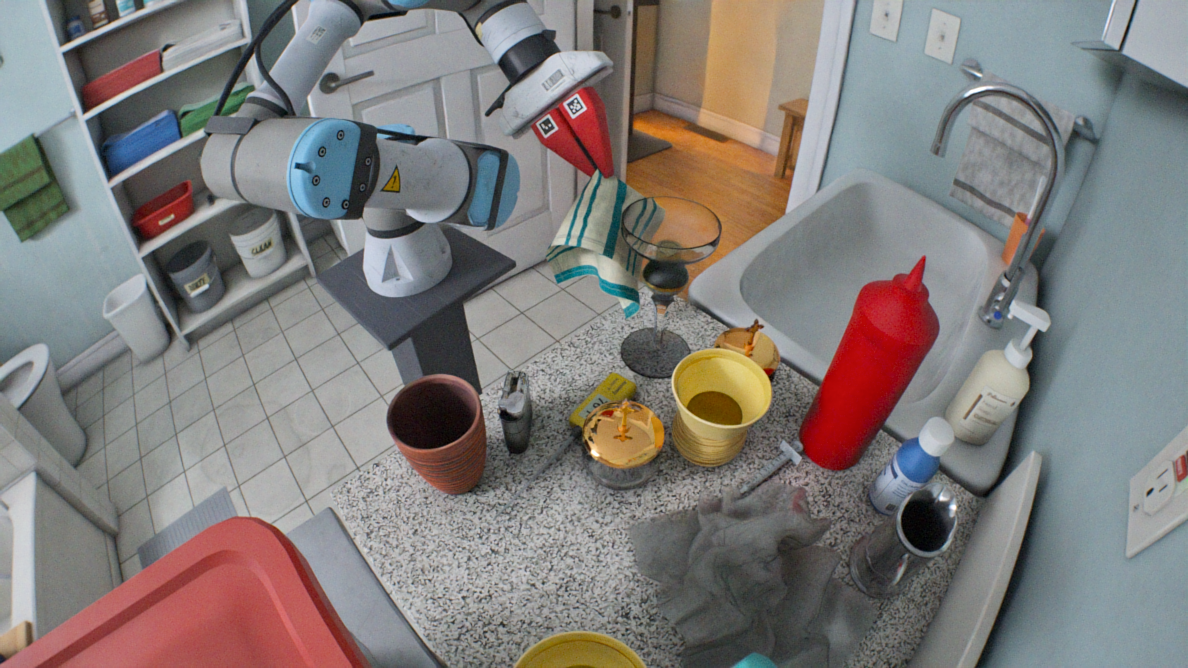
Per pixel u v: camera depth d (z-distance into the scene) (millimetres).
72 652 141
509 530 428
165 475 1262
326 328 1823
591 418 440
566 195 2003
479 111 1533
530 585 389
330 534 447
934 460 367
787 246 825
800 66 2571
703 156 2950
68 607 629
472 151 520
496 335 1809
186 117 1315
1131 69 305
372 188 380
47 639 138
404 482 458
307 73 371
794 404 533
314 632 194
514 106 476
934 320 351
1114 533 179
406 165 418
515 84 467
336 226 2087
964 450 472
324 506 1277
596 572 400
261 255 1818
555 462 482
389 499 443
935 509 346
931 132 918
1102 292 392
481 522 432
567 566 404
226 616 190
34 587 543
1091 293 434
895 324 348
